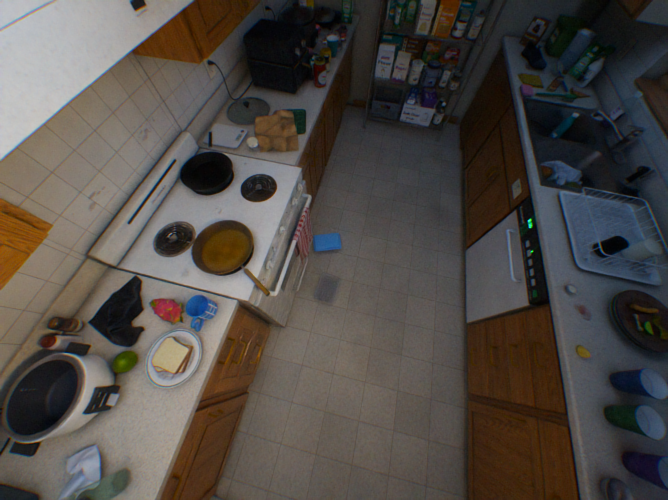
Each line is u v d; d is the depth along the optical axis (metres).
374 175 2.515
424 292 1.956
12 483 0.711
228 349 1.073
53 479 0.720
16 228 0.515
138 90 1.018
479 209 1.940
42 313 0.847
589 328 0.971
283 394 1.610
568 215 1.226
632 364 0.911
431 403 1.606
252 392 1.611
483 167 2.028
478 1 1.975
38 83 0.416
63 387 0.789
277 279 1.295
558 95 1.667
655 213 1.226
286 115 1.513
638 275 1.081
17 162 0.707
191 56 0.923
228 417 1.254
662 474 0.715
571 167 1.522
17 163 0.707
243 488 1.387
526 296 1.215
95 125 0.890
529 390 1.068
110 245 0.991
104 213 0.993
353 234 2.187
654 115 1.333
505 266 1.437
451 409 1.592
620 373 0.856
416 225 2.247
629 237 1.156
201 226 1.147
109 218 1.018
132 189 1.093
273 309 1.344
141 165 1.110
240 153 1.371
